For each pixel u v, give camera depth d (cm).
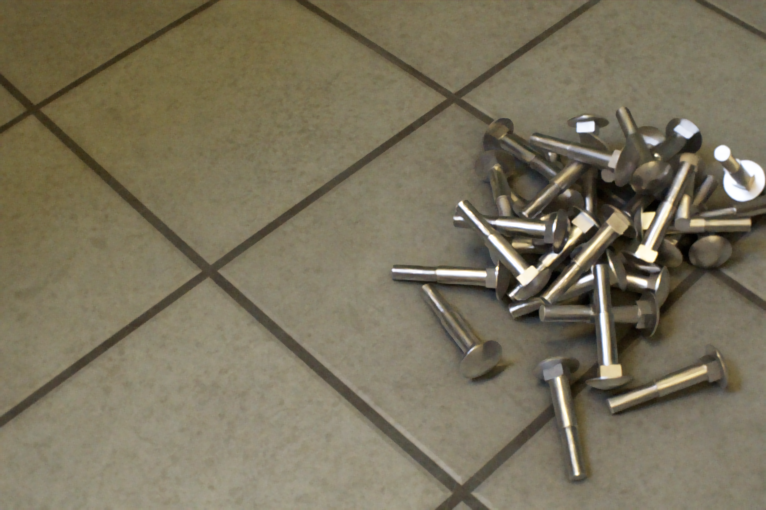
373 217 65.8
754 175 64.8
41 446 56.6
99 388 58.8
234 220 66.1
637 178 60.7
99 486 54.9
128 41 77.5
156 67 75.5
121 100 73.5
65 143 71.1
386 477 54.7
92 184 68.6
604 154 61.0
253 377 58.9
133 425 57.2
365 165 68.5
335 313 61.4
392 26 77.1
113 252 64.9
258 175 68.4
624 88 72.1
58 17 79.9
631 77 72.7
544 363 56.2
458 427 56.4
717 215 61.8
